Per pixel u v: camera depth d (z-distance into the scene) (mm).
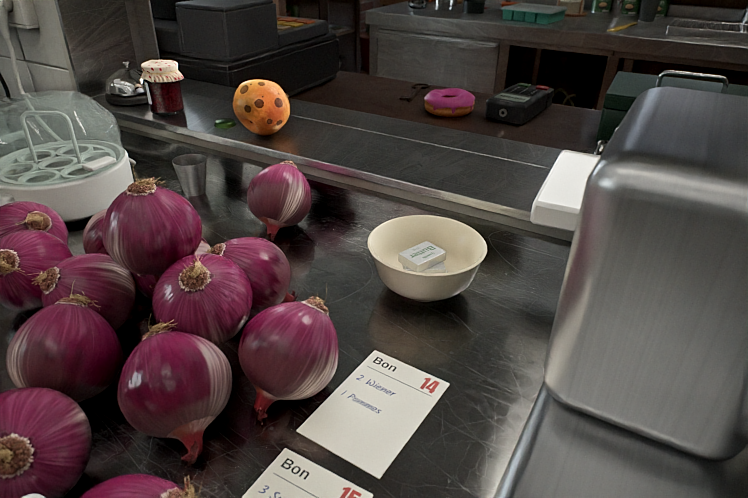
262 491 375
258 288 494
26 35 914
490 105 1063
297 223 683
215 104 901
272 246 518
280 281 508
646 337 290
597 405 325
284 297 542
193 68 1041
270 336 404
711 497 297
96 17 896
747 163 256
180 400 370
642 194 261
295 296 561
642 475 309
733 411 285
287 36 1145
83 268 473
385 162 695
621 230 272
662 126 301
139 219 436
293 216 658
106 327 433
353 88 1266
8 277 494
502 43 2137
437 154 721
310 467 392
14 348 401
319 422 427
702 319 271
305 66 1210
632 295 284
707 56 1797
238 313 439
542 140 981
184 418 375
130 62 972
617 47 1917
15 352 399
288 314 416
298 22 1215
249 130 793
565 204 538
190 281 416
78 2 865
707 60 1803
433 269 559
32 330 404
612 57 1965
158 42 1081
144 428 378
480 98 1207
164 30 1060
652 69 2417
